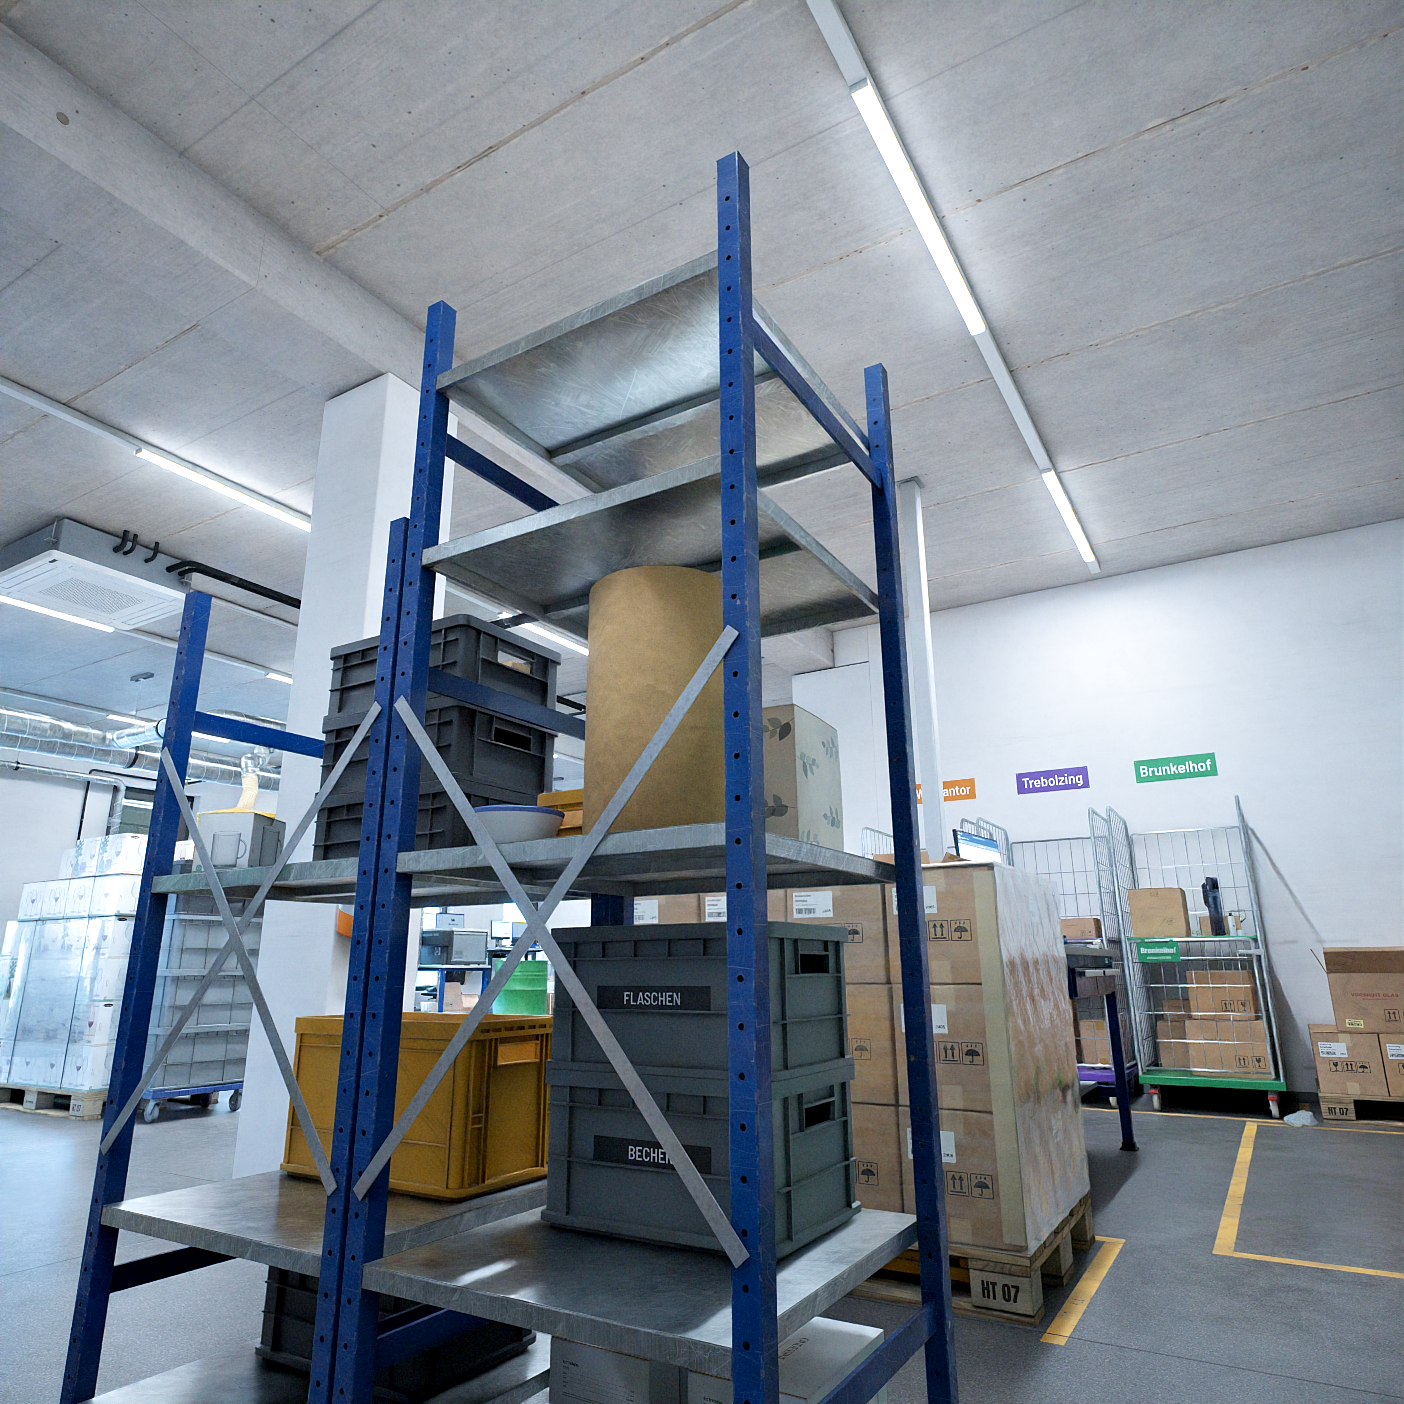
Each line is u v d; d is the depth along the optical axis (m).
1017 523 6.007
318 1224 1.396
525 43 2.878
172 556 6.414
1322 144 3.250
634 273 3.830
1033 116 3.134
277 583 6.871
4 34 2.808
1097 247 3.709
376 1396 1.468
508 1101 1.642
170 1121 5.092
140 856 5.621
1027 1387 1.808
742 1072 0.993
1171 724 6.394
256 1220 1.421
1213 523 6.027
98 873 5.644
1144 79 3.005
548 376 1.570
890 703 1.610
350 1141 1.269
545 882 1.602
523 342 1.469
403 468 3.921
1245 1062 5.143
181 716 1.751
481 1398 1.459
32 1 2.744
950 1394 1.321
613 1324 1.006
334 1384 1.183
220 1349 2.013
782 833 1.429
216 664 8.672
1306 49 2.910
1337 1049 4.870
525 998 10.048
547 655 1.960
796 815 1.425
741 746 1.087
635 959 1.399
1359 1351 1.967
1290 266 3.816
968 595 7.169
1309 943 5.708
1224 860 6.044
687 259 3.756
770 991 1.284
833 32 2.801
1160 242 3.685
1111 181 3.398
